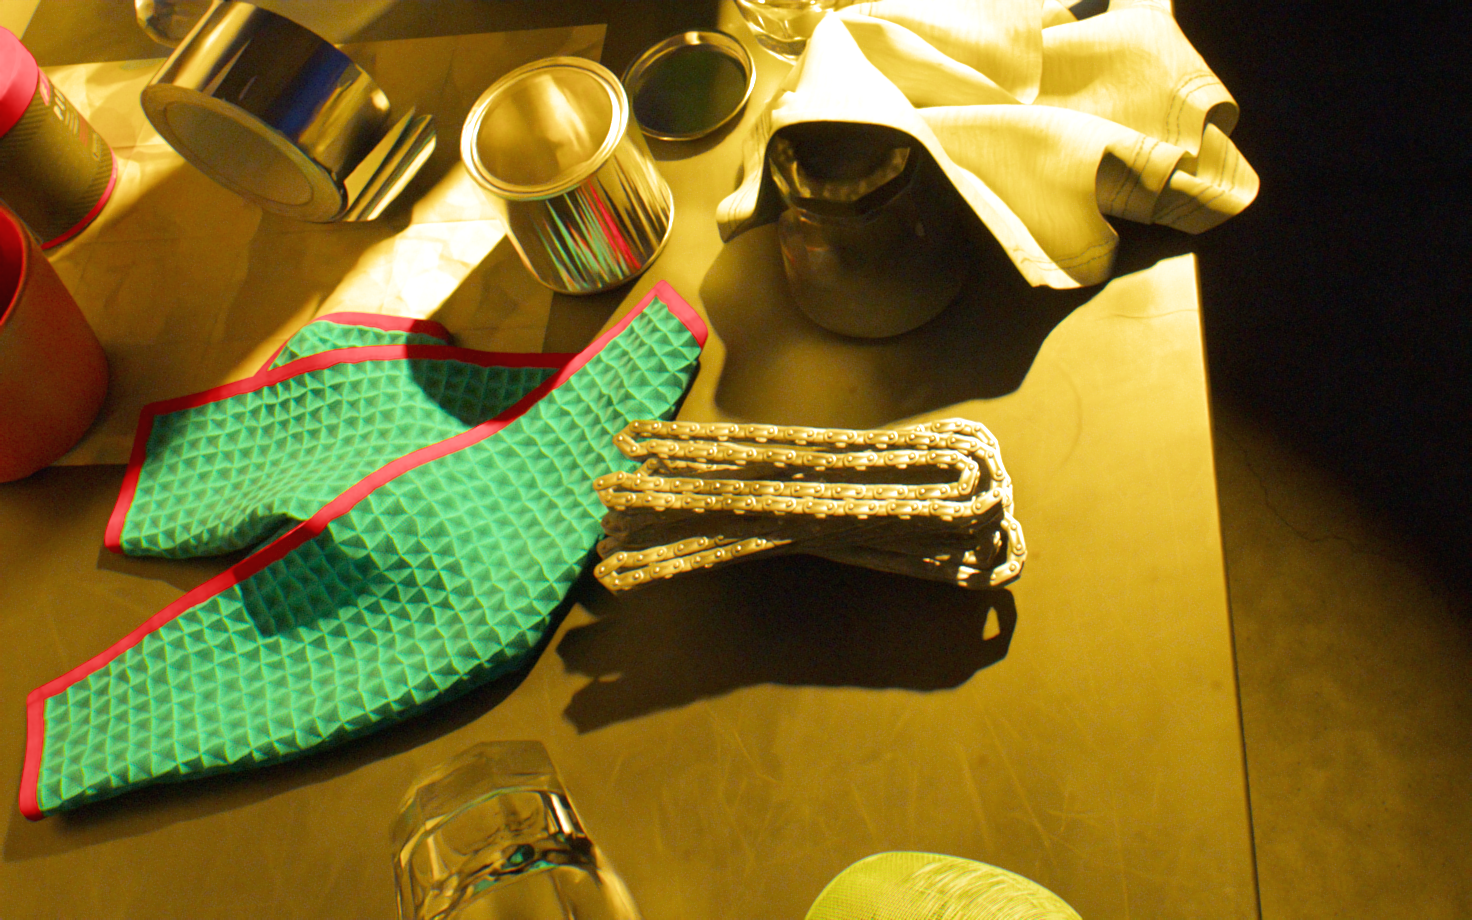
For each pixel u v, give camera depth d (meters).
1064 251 0.708
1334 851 1.307
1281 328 1.607
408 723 0.633
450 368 0.723
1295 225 1.678
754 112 0.797
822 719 0.604
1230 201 0.698
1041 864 0.560
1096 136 0.695
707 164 0.782
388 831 0.608
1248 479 1.515
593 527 0.655
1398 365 1.560
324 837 0.611
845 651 0.619
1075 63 0.753
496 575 0.648
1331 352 1.581
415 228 0.790
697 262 0.746
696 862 0.581
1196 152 0.719
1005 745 0.587
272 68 0.741
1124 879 0.552
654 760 0.606
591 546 0.651
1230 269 1.659
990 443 0.620
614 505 0.624
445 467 0.681
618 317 0.735
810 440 0.627
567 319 0.740
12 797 0.644
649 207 0.735
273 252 0.797
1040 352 0.684
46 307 0.702
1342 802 1.329
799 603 0.634
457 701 0.635
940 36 0.758
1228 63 1.826
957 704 0.599
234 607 0.664
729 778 0.597
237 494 0.700
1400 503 1.475
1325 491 1.495
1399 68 1.779
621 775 0.605
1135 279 0.698
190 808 0.628
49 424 0.721
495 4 0.879
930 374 0.687
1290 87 1.789
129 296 0.796
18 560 0.712
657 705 0.619
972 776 0.582
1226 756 0.571
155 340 0.776
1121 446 0.651
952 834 0.571
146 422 0.743
